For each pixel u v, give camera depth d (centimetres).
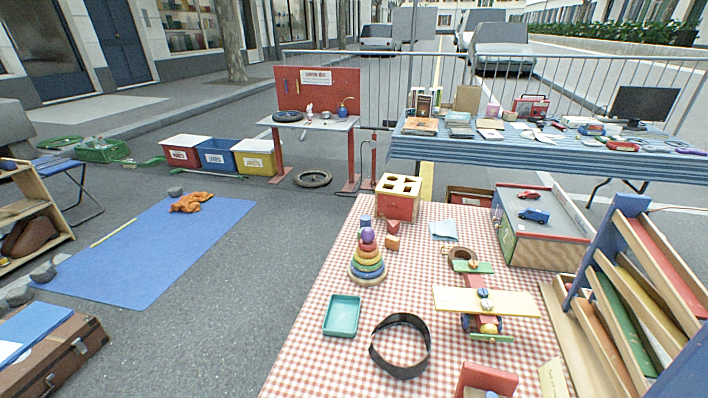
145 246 212.5
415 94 237.0
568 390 59.7
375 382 60.9
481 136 195.8
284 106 298.3
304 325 72.5
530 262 88.0
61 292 175.9
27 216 207.8
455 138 192.2
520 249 86.5
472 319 70.0
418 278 85.9
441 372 62.7
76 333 134.6
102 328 145.8
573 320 72.3
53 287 179.3
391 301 78.8
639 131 205.5
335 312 75.3
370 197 126.3
